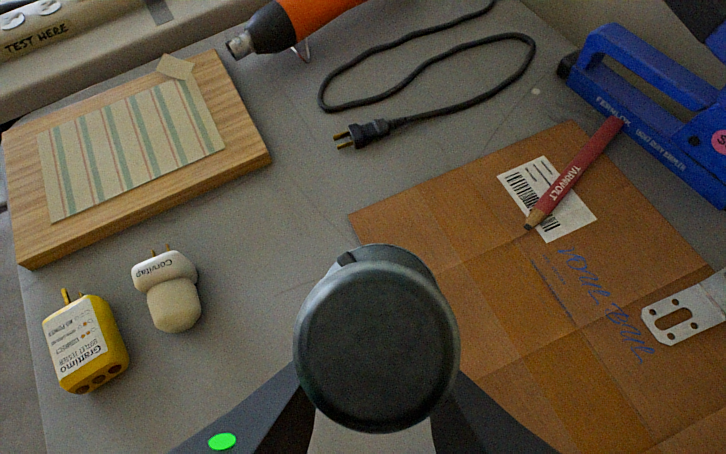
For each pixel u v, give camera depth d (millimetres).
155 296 336
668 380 308
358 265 78
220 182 423
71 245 397
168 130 442
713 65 414
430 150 426
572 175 385
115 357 330
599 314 334
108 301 379
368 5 538
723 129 334
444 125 439
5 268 1267
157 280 339
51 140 449
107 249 404
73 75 540
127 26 559
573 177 384
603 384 311
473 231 376
